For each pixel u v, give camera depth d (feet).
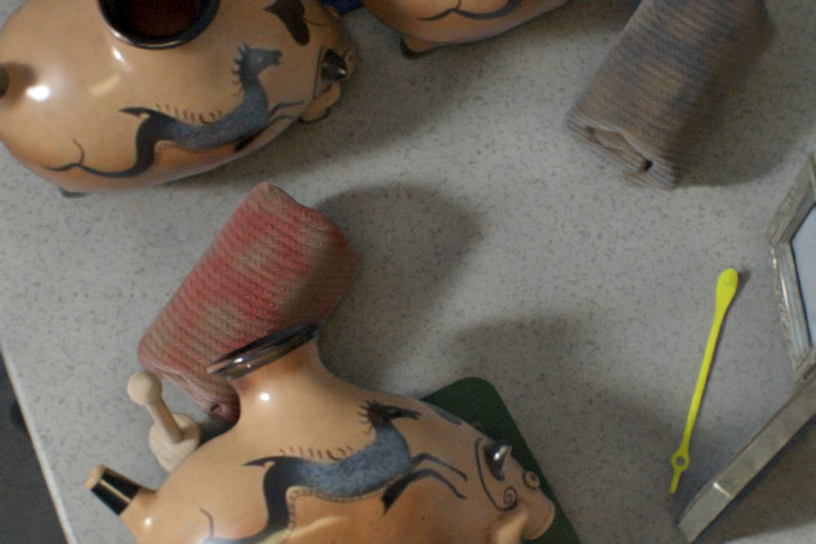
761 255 2.536
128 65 2.285
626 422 2.463
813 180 2.249
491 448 2.222
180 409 2.462
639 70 2.429
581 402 2.470
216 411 2.412
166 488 2.192
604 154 2.522
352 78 2.611
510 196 2.559
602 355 2.491
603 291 2.518
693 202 2.559
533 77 2.614
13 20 2.358
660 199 2.560
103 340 2.490
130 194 2.555
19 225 2.539
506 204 2.556
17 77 2.301
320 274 2.367
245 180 2.563
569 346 2.494
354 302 2.510
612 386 2.478
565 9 2.647
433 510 2.147
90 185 2.372
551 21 2.641
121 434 2.451
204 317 2.319
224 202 2.553
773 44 2.634
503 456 2.211
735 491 2.118
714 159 2.579
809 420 2.168
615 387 2.477
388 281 2.520
